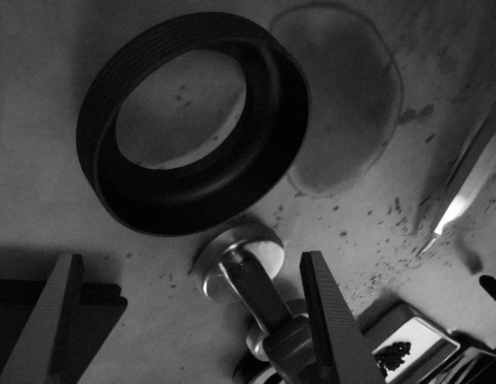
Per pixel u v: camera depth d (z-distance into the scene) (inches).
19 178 6.77
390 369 18.36
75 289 4.97
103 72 5.83
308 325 8.26
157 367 11.46
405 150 10.77
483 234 15.80
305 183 9.76
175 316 10.54
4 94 5.97
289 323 8.44
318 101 8.52
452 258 15.81
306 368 8.74
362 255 12.82
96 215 7.81
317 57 7.89
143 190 7.51
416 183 11.86
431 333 19.01
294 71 6.79
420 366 20.73
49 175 6.96
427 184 12.14
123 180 7.21
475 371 25.35
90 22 5.93
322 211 10.71
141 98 6.89
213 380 13.20
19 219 7.17
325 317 4.87
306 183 9.78
